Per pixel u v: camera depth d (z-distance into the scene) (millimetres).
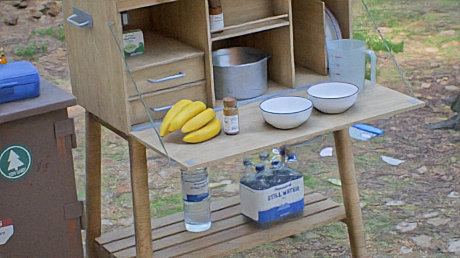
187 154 3275
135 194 3573
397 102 3569
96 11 3477
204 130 3352
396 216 4517
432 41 6655
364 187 4796
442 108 5612
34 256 3417
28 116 3266
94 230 3934
